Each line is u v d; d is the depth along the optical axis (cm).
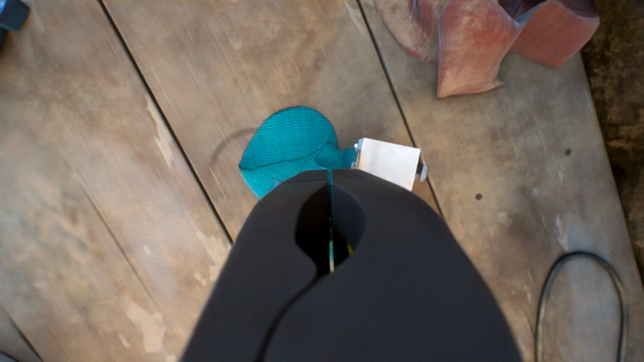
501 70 24.3
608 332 29.5
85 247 21.6
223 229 23.0
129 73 20.5
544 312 27.4
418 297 5.6
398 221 7.9
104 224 21.6
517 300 27.5
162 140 21.4
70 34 19.7
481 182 25.4
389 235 7.4
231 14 20.9
